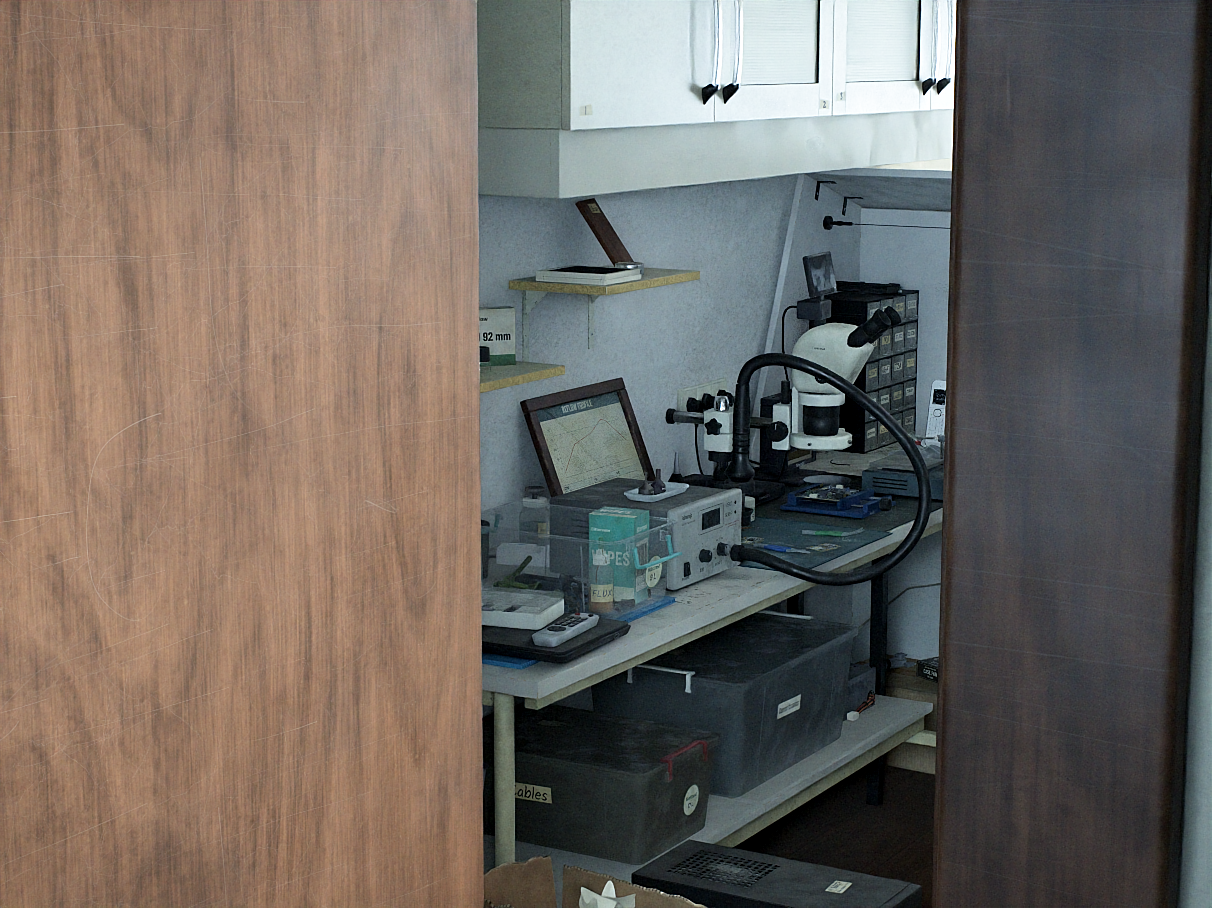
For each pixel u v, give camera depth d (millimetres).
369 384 1706
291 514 1641
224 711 1597
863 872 4891
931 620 5892
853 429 5571
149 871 1545
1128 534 550
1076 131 541
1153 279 537
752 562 4383
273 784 1651
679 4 4357
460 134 1777
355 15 1652
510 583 4081
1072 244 546
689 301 5181
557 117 4077
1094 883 567
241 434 1586
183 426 1534
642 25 4247
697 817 4336
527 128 4126
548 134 4105
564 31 4045
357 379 1693
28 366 1407
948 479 572
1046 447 557
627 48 4209
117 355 1473
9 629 1413
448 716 1836
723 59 4524
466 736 1861
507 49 4109
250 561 1606
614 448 4841
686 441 5229
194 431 1544
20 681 1425
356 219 1674
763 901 3595
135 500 1500
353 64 1655
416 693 1795
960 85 555
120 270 1468
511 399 4591
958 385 566
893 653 5961
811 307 4832
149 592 1520
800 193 5528
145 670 1523
